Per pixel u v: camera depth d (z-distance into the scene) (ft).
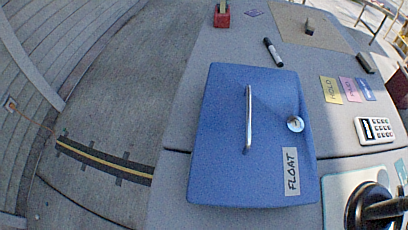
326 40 2.007
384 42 8.286
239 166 0.653
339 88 1.432
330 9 10.066
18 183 1.305
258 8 2.411
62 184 2.158
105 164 2.754
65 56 3.937
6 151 1.223
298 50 1.758
